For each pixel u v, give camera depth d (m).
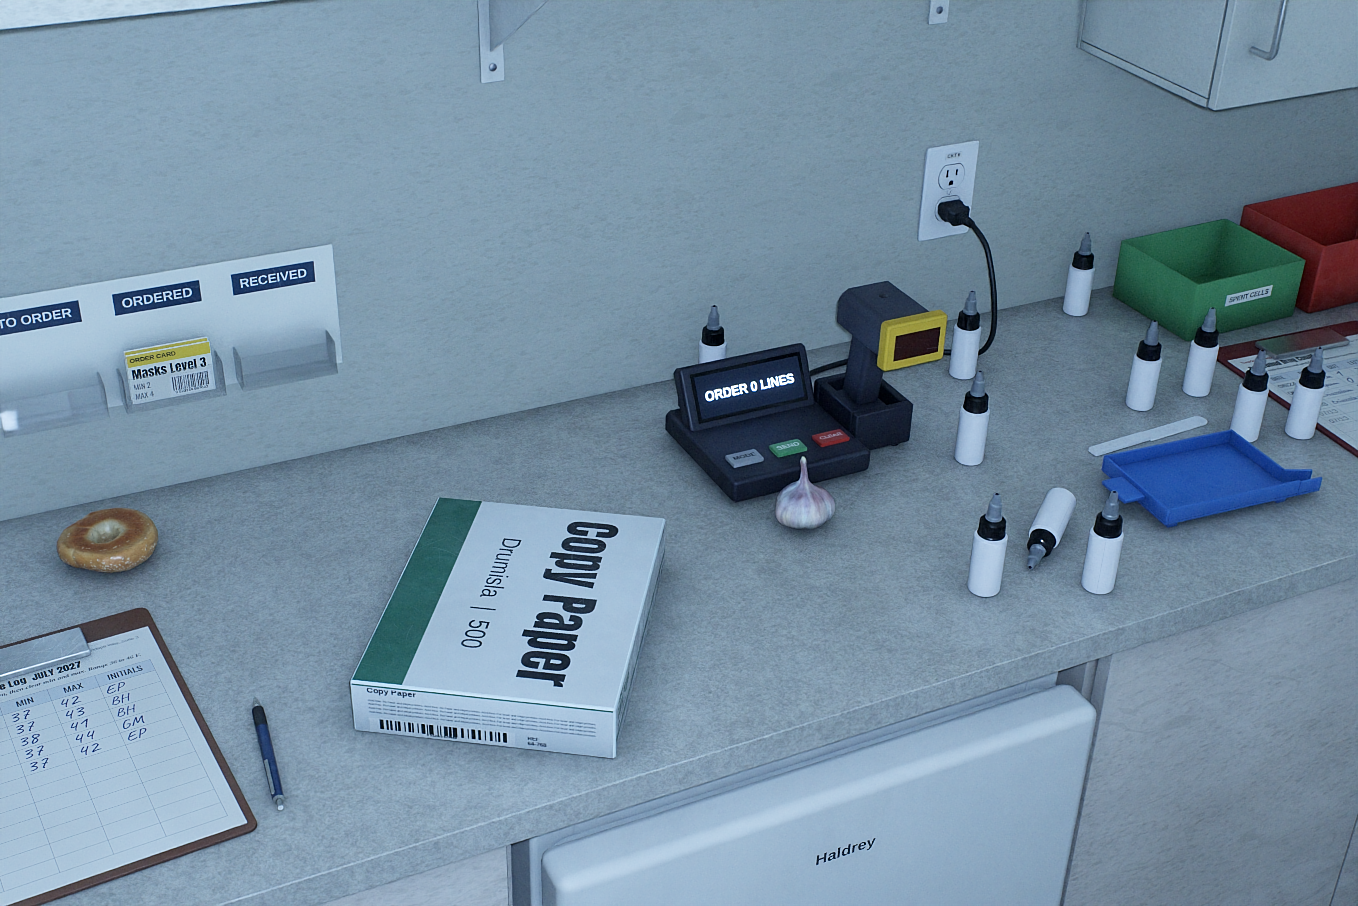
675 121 1.753
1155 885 1.815
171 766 1.335
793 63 1.783
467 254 1.721
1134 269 2.068
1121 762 1.676
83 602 1.523
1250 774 1.792
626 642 1.406
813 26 1.772
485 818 1.299
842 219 1.910
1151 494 1.672
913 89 1.867
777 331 1.946
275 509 1.660
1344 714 1.817
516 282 1.762
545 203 1.732
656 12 1.684
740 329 1.921
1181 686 1.659
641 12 1.677
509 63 1.641
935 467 1.756
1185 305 2.001
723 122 1.779
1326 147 2.201
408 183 1.655
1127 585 1.583
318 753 1.358
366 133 1.611
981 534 1.535
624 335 1.855
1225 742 1.741
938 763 1.497
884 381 1.808
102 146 1.507
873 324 1.678
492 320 1.771
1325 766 1.852
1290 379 1.931
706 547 1.621
